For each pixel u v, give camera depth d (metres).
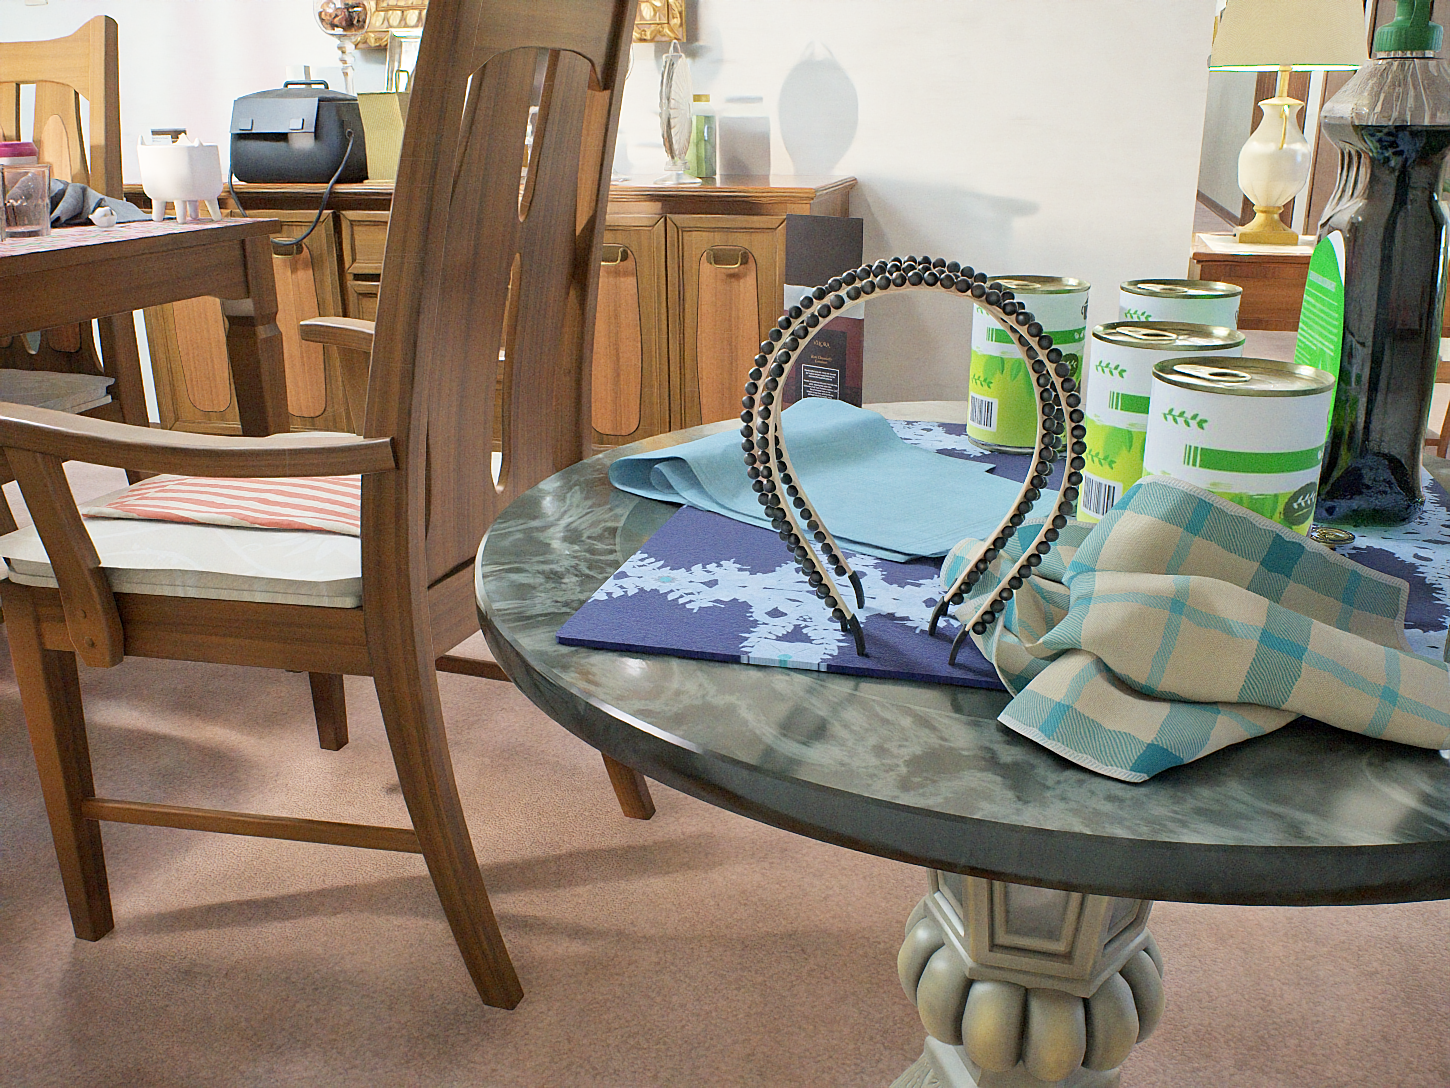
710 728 0.473
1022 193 2.724
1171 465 0.539
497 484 1.366
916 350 2.894
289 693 2.027
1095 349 0.641
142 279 1.665
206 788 1.742
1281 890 0.396
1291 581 0.537
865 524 0.676
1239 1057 1.234
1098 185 2.679
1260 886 0.396
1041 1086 0.773
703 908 1.476
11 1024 1.286
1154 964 0.775
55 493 1.185
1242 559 0.531
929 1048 0.828
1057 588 0.565
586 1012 1.306
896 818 0.419
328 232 2.660
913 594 0.593
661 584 0.607
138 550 1.247
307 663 1.234
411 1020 1.294
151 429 1.170
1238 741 0.454
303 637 1.225
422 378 1.124
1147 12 2.548
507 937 1.425
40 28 3.196
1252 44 2.797
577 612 0.574
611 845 1.604
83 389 2.004
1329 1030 1.269
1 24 3.221
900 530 0.668
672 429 2.606
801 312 0.508
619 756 0.489
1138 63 2.583
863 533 0.661
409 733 1.226
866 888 1.512
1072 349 0.811
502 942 1.315
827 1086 1.204
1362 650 0.465
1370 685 0.454
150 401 3.481
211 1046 1.257
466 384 1.237
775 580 0.612
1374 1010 1.296
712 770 0.454
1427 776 0.435
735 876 1.538
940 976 0.750
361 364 1.660
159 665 2.132
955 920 0.758
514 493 1.388
